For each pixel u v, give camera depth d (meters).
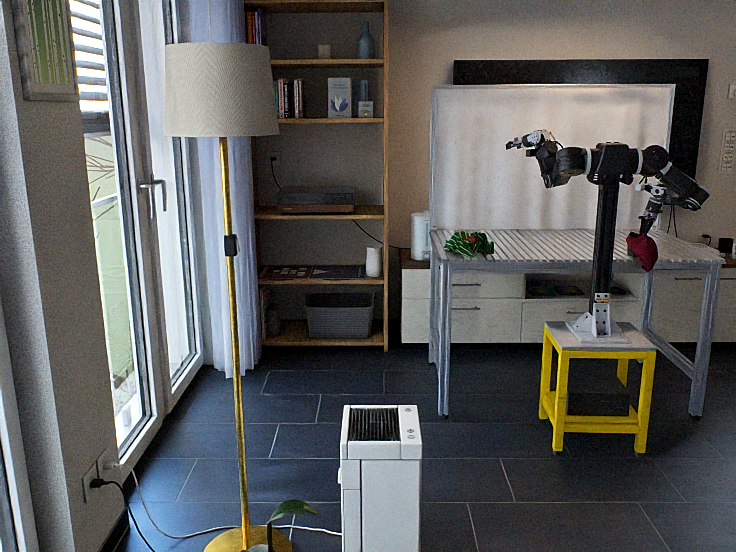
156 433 2.880
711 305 2.846
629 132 3.343
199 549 2.121
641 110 3.319
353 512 1.888
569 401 2.679
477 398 3.208
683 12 3.743
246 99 1.619
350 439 1.864
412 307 3.735
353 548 1.918
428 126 3.913
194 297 3.454
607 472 2.553
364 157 3.962
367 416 2.002
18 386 1.740
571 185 3.419
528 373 3.504
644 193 3.431
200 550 2.116
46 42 1.681
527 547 2.122
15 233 1.637
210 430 2.904
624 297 3.755
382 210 3.794
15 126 1.572
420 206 4.033
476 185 3.435
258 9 3.450
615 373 3.497
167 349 2.964
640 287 3.714
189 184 3.327
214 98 1.591
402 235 4.078
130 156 2.547
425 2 3.742
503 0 3.736
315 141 3.941
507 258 2.809
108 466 2.038
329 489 2.451
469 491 2.433
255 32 3.479
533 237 3.255
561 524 2.237
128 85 2.500
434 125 3.324
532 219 3.470
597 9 3.743
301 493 2.427
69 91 1.810
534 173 3.412
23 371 1.729
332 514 2.300
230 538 2.131
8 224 1.631
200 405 3.149
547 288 3.900
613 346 2.557
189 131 1.611
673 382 3.379
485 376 3.469
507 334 3.770
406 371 3.540
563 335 2.683
